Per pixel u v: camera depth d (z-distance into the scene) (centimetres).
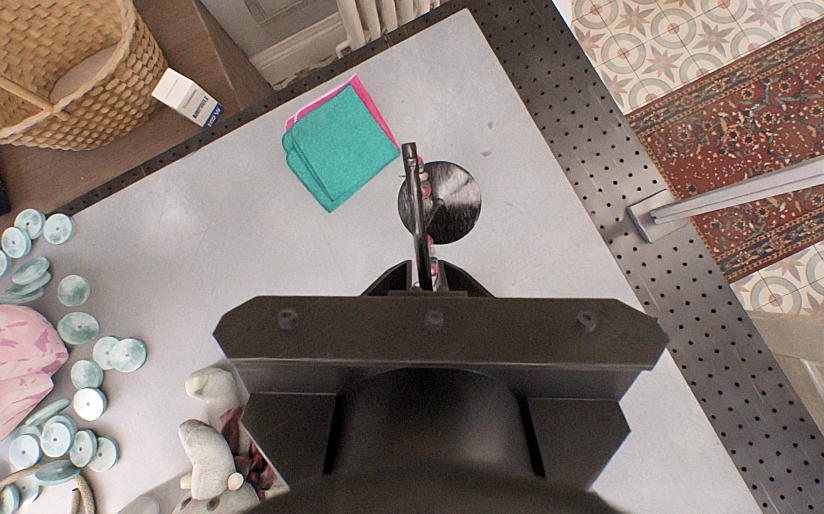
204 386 51.4
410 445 8.3
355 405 10.0
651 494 49.1
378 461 8.3
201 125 77.8
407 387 9.4
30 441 55.9
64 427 55.6
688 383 50.1
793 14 127.4
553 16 56.9
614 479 49.7
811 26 125.8
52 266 60.0
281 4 113.0
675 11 131.1
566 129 55.0
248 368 10.3
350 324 9.1
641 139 127.0
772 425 48.7
